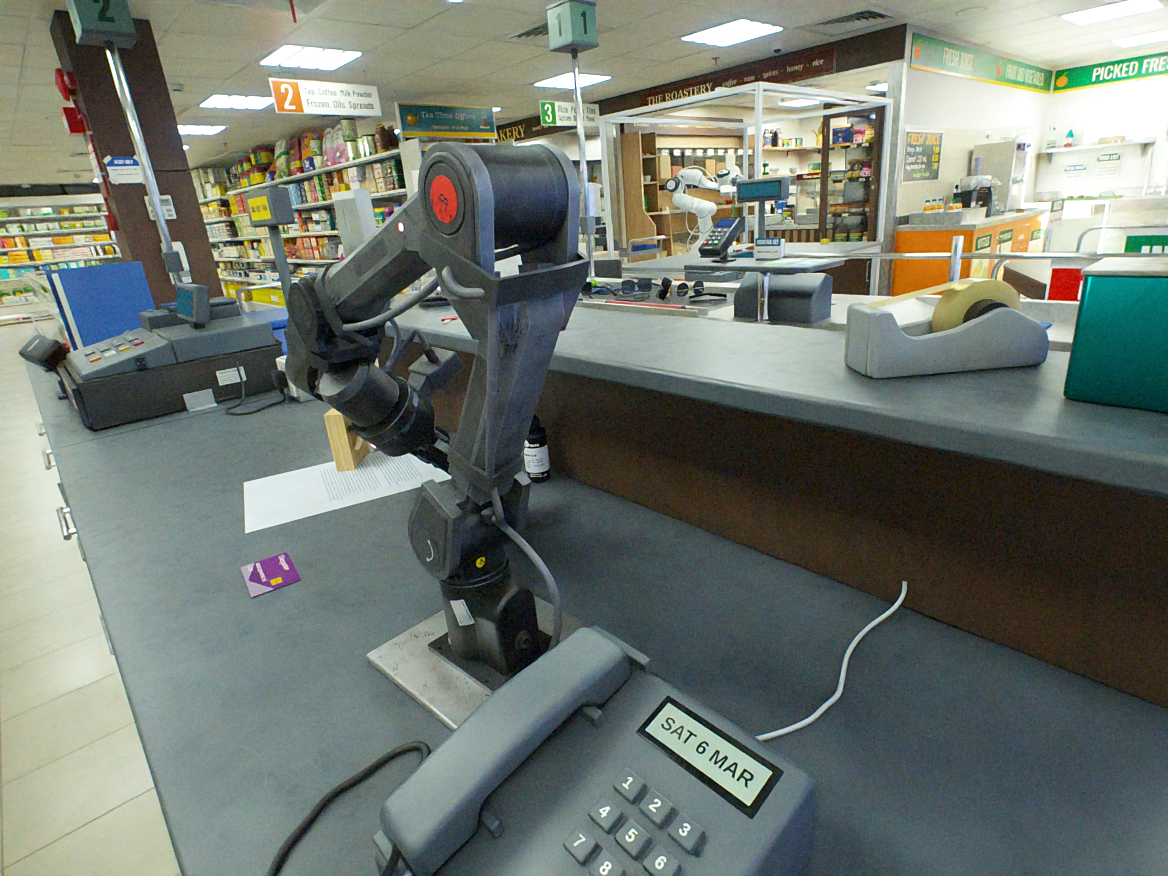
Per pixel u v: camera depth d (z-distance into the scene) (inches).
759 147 138.73
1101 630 19.28
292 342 25.16
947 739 18.21
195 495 39.61
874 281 196.14
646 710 16.65
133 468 45.20
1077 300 105.13
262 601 27.69
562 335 31.76
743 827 13.61
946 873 14.71
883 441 22.69
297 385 25.74
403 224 17.21
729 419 27.59
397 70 194.63
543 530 31.89
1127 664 19.02
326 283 21.35
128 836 55.35
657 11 155.00
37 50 147.21
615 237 294.51
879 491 23.35
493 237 14.37
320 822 17.19
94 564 32.05
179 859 16.51
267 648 24.54
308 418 53.78
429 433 26.28
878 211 205.51
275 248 62.10
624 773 15.12
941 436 16.89
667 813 14.09
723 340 27.87
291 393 59.07
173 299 144.89
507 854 14.40
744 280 83.42
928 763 17.51
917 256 120.44
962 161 233.74
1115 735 17.92
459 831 14.26
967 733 18.36
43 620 88.55
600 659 16.83
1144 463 13.86
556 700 15.82
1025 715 18.81
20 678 76.91
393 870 14.17
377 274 19.06
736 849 13.28
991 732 18.33
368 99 193.04
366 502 36.70
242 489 39.97
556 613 19.66
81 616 88.79
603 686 16.73
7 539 114.38
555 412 36.98
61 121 232.15
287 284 63.35
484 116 242.32
